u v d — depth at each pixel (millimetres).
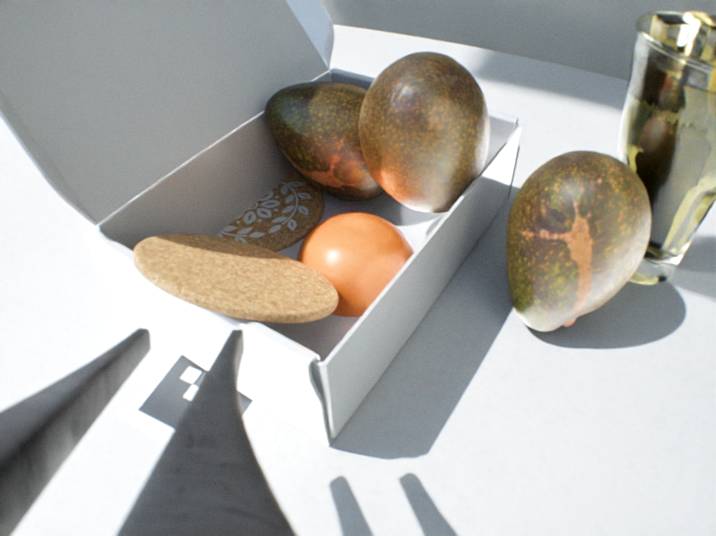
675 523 203
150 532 74
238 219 346
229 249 273
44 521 208
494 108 459
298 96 307
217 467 93
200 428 107
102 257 250
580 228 235
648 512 207
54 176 231
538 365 266
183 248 251
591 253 236
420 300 270
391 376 264
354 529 210
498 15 635
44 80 239
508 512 213
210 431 106
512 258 265
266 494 86
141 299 252
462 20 661
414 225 343
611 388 254
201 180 304
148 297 245
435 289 287
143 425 245
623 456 227
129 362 153
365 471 228
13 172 411
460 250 301
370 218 301
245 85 321
